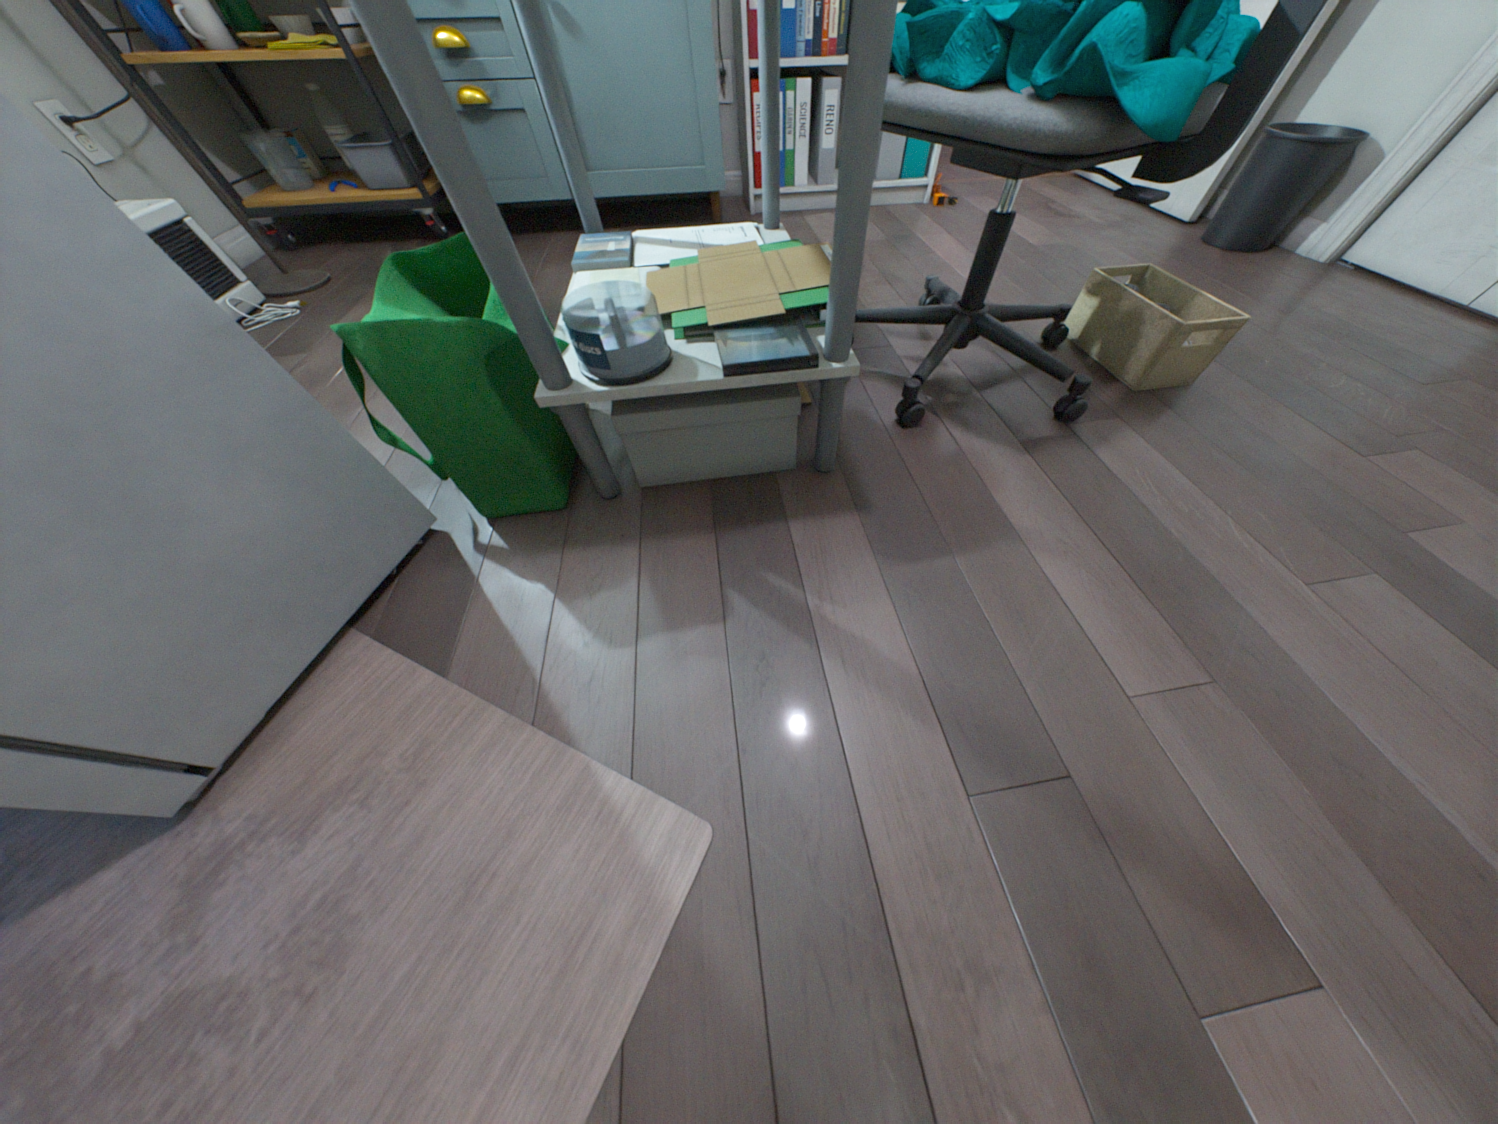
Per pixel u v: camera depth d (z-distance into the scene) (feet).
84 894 1.389
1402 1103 1.110
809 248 2.549
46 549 1.166
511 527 2.358
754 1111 1.109
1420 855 1.424
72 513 1.199
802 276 2.315
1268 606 2.007
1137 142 1.761
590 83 4.335
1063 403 2.810
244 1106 1.117
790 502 2.454
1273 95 4.415
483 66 4.121
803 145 5.320
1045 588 2.082
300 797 1.554
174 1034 1.197
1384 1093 1.117
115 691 1.315
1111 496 2.457
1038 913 1.343
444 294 2.396
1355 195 4.239
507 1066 1.156
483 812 1.519
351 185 4.954
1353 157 4.254
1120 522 2.335
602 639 1.938
